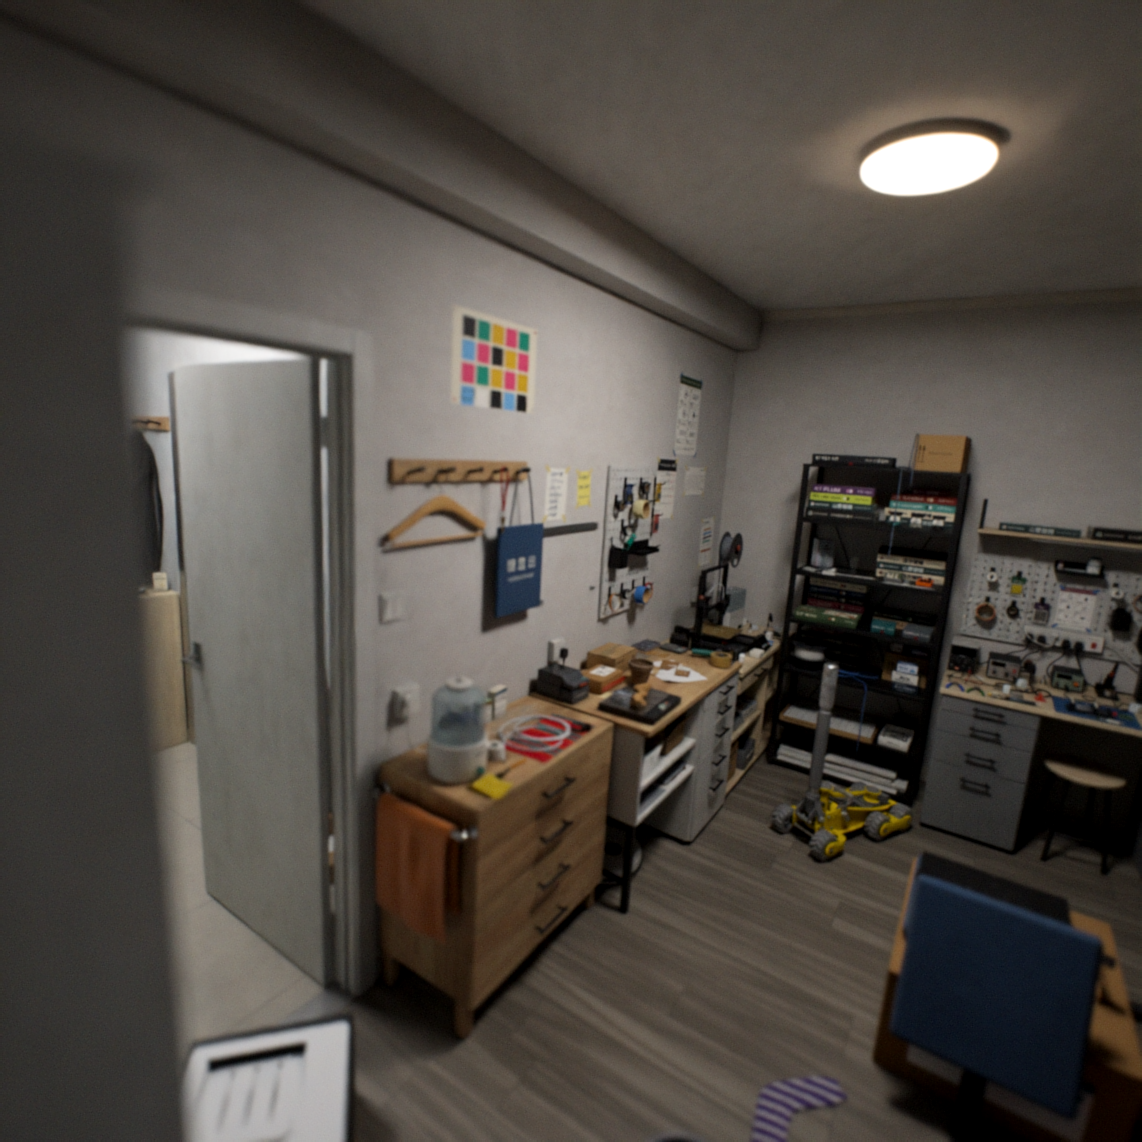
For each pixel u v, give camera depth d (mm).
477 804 1805
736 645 3532
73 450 480
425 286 1886
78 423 480
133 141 1230
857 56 1398
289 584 1913
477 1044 1937
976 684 3180
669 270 2839
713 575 4289
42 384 459
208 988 2074
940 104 1563
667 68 1486
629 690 2639
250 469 1954
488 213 1883
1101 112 1547
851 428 3731
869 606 3798
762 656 3505
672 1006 2111
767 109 1636
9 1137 509
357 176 1645
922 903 1842
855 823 3117
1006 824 3030
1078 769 2993
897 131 1693
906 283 3112
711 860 2895
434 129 1655
